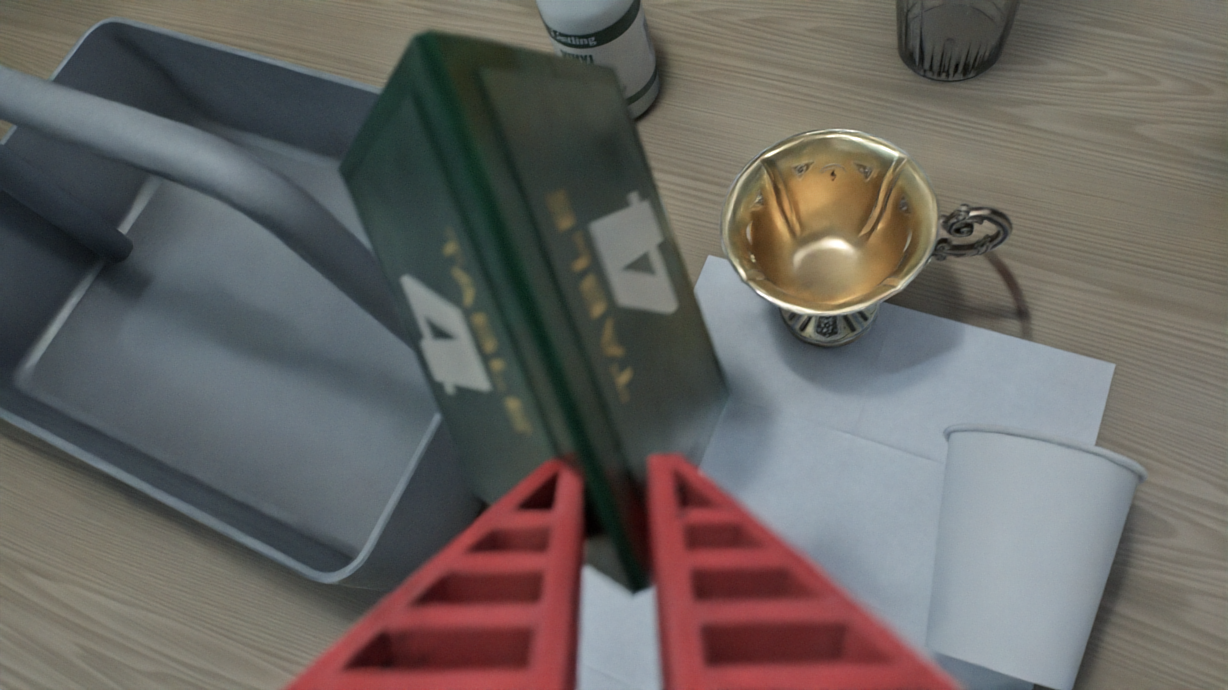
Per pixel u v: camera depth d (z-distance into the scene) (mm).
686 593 93
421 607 91
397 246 169
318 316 530
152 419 525
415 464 380
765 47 547
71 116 316
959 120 499
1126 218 457
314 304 534
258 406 514
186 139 301
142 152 305
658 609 106
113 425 529
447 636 88
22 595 502
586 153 156
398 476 479
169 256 572
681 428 161
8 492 531
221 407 519
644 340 156
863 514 425
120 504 512
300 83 499
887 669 80
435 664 89
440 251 141
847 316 453
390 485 478
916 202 394
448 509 425
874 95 517
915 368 448
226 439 510
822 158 417
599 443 123
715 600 101
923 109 507
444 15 613
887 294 374
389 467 482
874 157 407
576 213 141
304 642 458
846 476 434
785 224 439
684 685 78
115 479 520
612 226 158
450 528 435
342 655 83
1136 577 392
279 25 643
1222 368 419
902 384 446
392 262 180
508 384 136
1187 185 458
